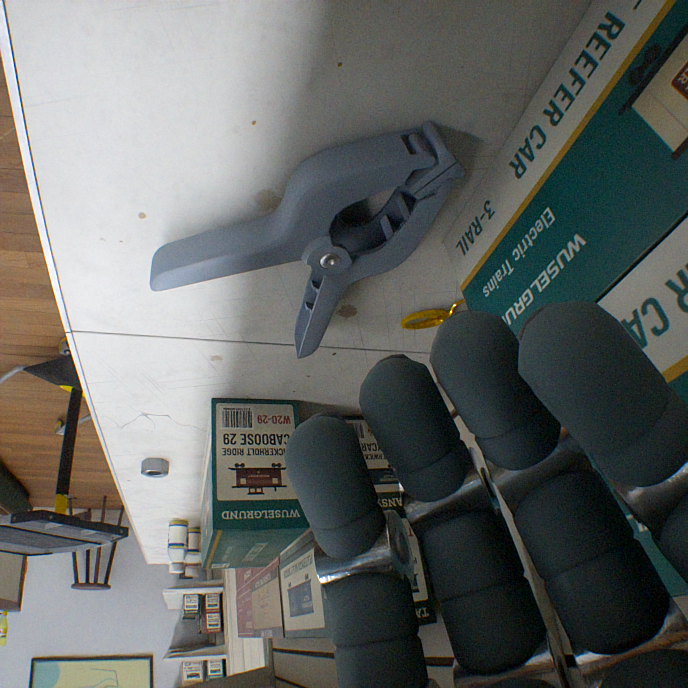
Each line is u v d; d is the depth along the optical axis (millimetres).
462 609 74
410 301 347
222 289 310
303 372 415
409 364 85
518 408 69
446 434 83
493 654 68
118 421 456
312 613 501
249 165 232
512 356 70
